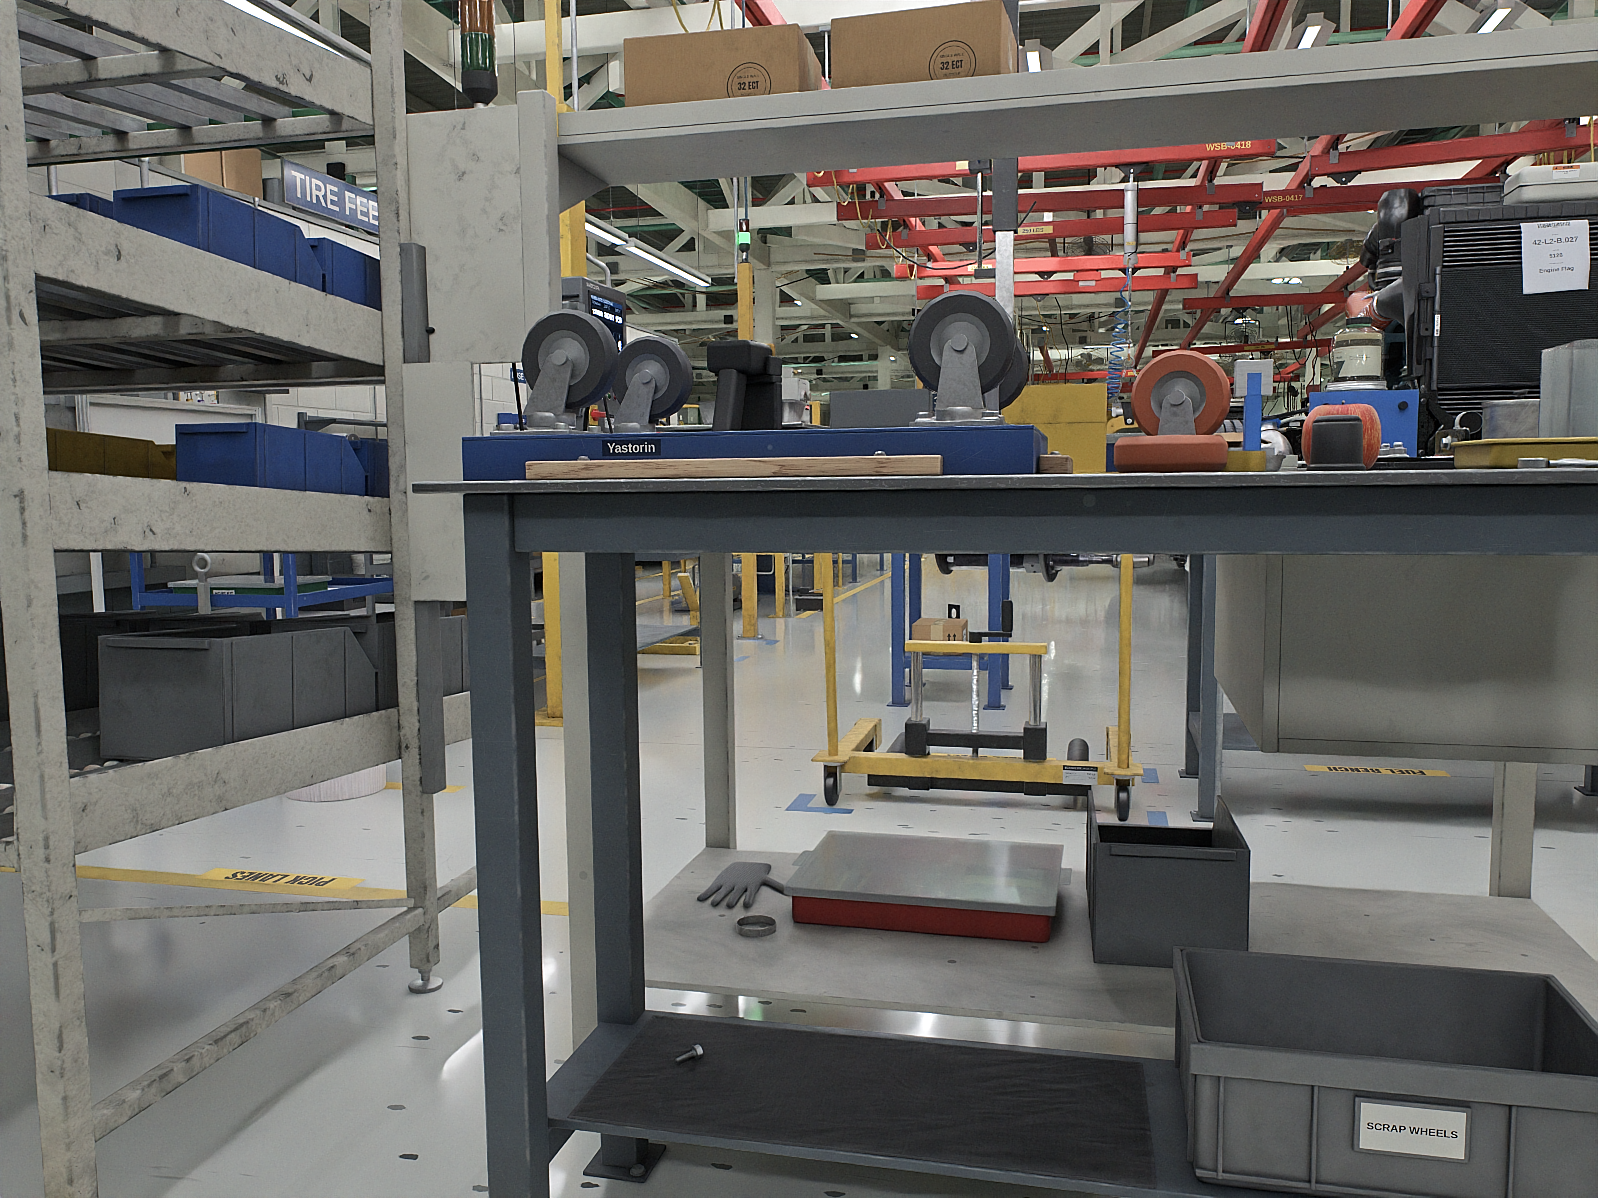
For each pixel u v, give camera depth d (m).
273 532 1.800
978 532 1.120
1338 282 18.733
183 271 1.616
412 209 2.075
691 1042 1.518
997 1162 1.244
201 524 1.654
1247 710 1.682
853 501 1.144
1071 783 3.254
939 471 1.083
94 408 5.876
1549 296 4.400
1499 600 1.464
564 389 1.225
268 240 1.818
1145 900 1.731
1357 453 1.058
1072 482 1.052
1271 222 13.878
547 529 1.219
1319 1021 1.393
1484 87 1.435
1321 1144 1.171
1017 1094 1.381
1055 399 1.596
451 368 2.031
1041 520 1.105
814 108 1.554
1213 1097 1.191
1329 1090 1.165
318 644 1.931
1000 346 1.127
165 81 1.854
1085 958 1.773
